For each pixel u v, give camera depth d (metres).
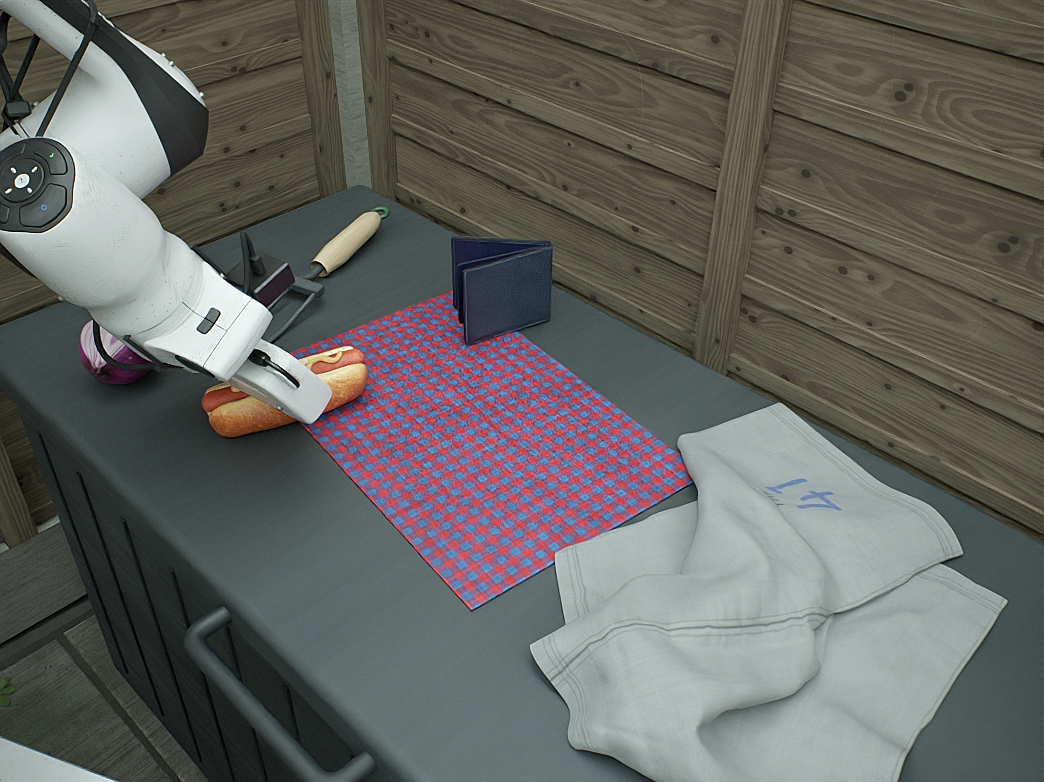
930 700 0.706
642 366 1.017
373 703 0.701
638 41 1.051
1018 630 0.760
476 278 0.990
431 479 0.877
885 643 0.736
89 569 1.186
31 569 1.398
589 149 1.176
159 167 0.757
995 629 0.760
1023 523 0.974
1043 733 0.690
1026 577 0.802
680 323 1.194
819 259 1.015
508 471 0.887
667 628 0.694
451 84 1.300
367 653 0.734
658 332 1.219
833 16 0.892
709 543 0.766
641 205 1.156
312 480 0.877
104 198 0.664
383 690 0.709
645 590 0.731
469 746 0.676
